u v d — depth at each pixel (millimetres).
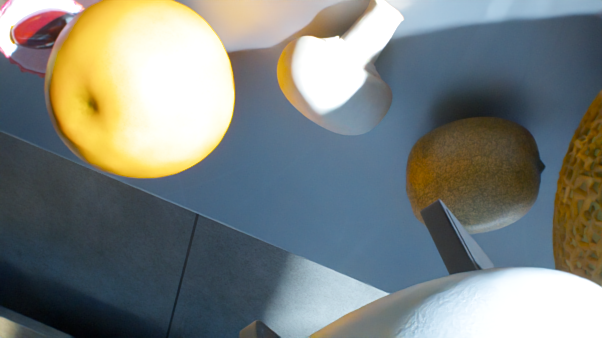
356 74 229
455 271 103
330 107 231
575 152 183
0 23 270
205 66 239
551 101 252
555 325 79
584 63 240
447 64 255
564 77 245
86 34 231
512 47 243
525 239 296
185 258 1731
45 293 2017
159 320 1937
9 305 2118
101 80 227
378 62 262
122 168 246
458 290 87
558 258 190
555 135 260
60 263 1900
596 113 181
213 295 1794
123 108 228
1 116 341
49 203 1748
